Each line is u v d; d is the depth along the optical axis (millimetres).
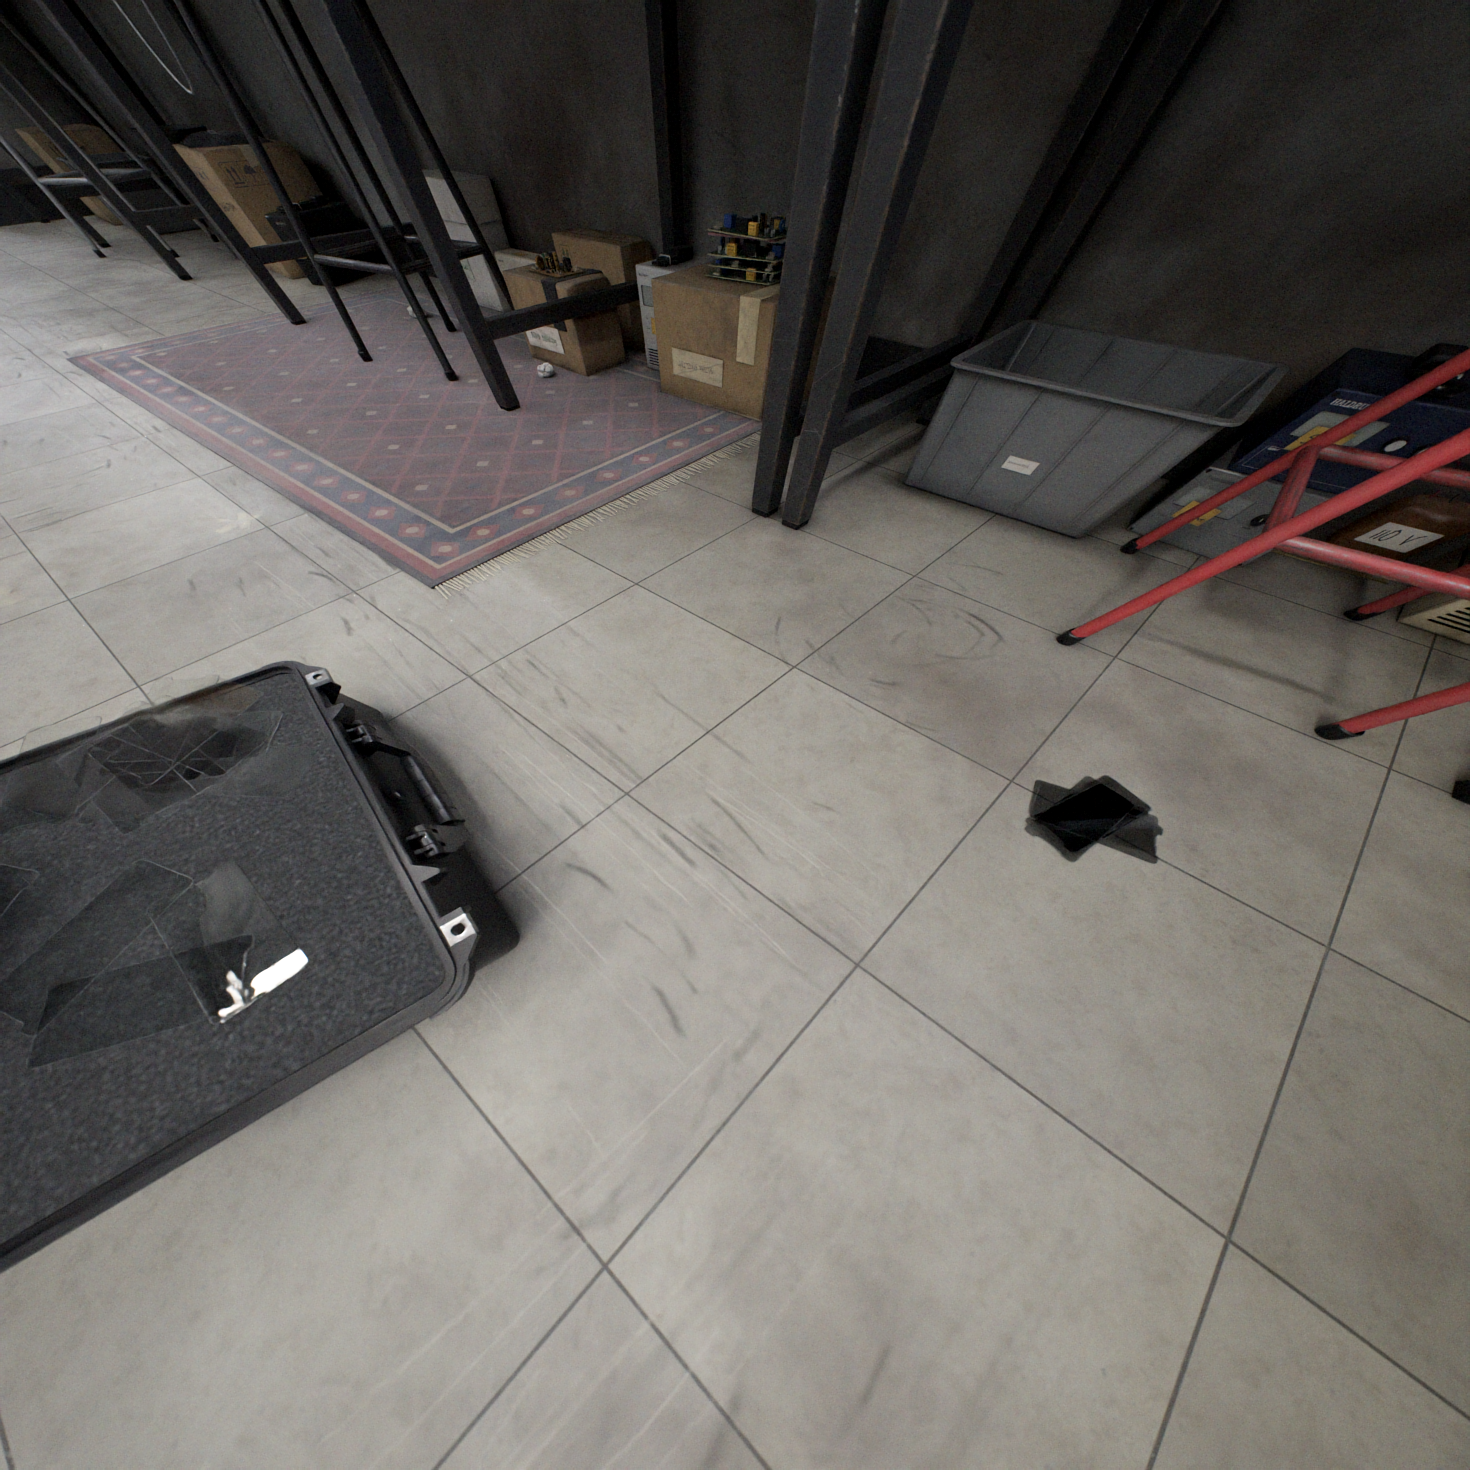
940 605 579
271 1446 236
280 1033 242
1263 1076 316
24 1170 213
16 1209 206
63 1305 263
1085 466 566
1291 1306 259
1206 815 421
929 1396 243
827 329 421
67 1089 230
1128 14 430
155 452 815
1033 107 531
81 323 1201
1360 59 410
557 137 868
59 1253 274
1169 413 475
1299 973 350
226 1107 225
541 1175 291
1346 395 449
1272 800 429
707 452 789
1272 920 371
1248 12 422
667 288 739
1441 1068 317
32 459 805
